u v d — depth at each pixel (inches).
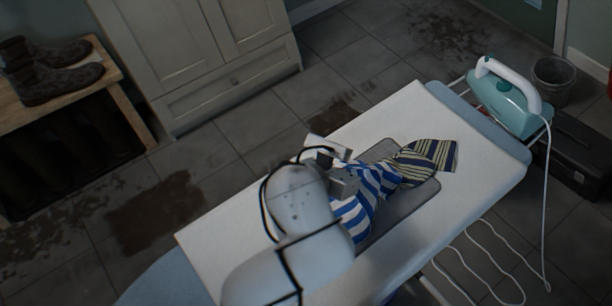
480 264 80.24
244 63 99.73
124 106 89.52
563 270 79.39
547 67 103.54
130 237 84.21
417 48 116.24
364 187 46.36
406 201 48.12
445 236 45.30
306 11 122.95
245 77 101.70
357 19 123.95
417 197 48.41
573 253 81.32
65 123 84.91
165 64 89.45
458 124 54.80
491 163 51.17
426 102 57.09
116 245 83.27
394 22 122.95
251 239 45.76
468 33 119.73
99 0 77.65
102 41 95.80
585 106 103.22
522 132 53.08
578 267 79.69
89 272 80.13
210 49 93.56
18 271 80.39
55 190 89.03
